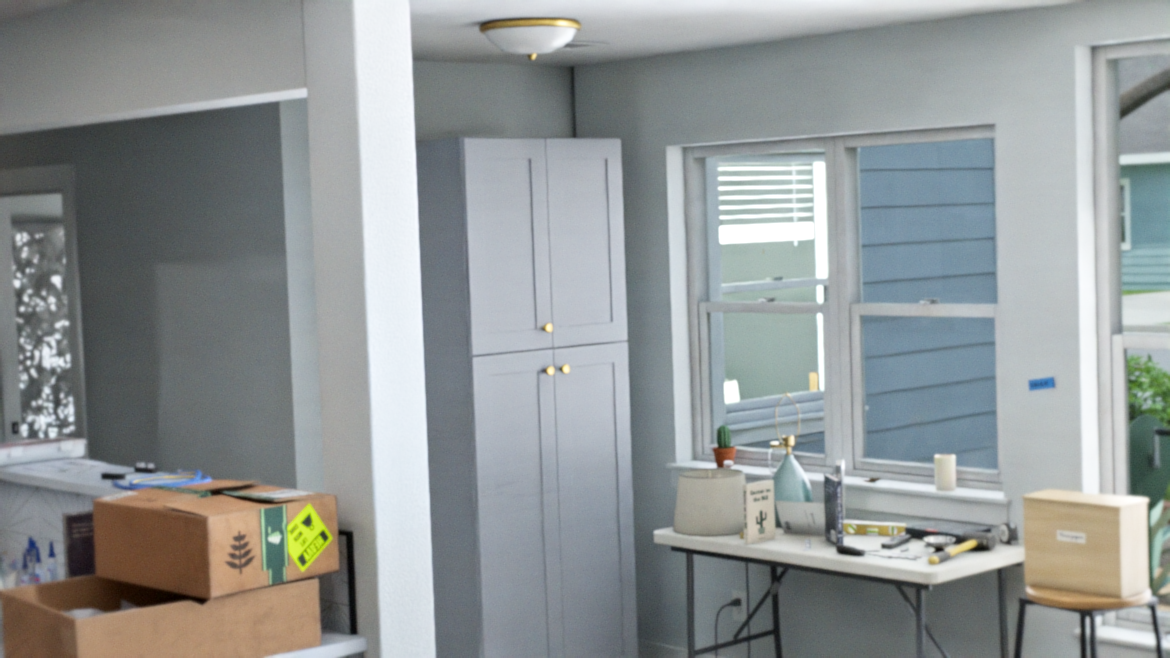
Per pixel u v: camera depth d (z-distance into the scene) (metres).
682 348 7.161
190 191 7.005
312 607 4.025
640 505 7.316
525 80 7.308
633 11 5.524
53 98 5.029
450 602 6.559
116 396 7.530
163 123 7.116
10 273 8.468
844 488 6.526
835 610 6.613
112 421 7.569
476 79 7.137
